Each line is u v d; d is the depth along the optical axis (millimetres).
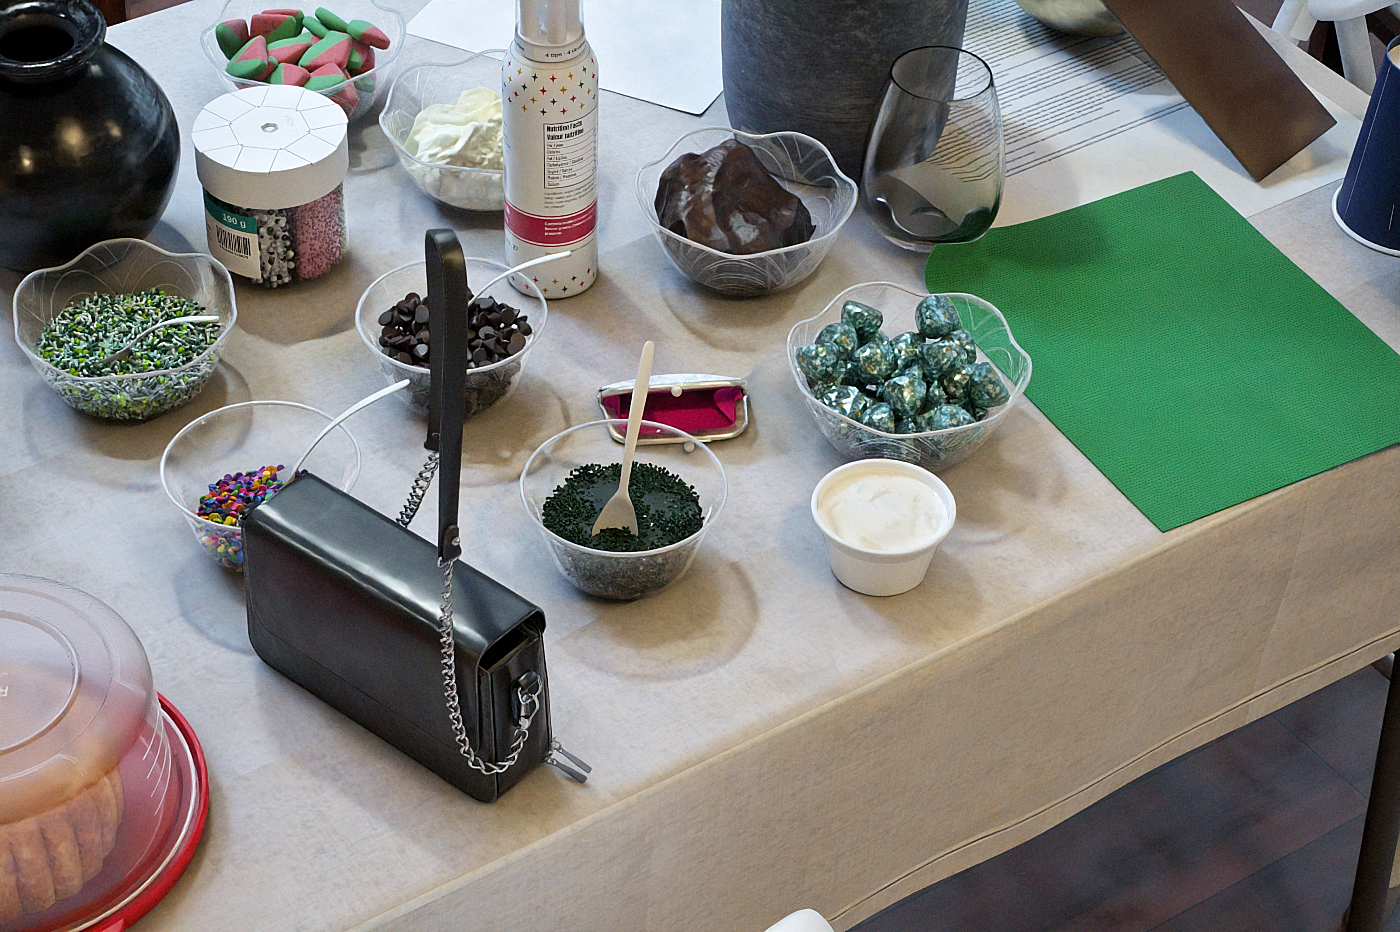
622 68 1943
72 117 1673
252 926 1390
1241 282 1784
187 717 1491
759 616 1557
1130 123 1911
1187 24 1885
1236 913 2391
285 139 1716
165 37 1959
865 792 1575
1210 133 1904
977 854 1693
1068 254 1800
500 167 1801
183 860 1404
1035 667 1600
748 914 1586
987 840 1689
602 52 1957
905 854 1646
